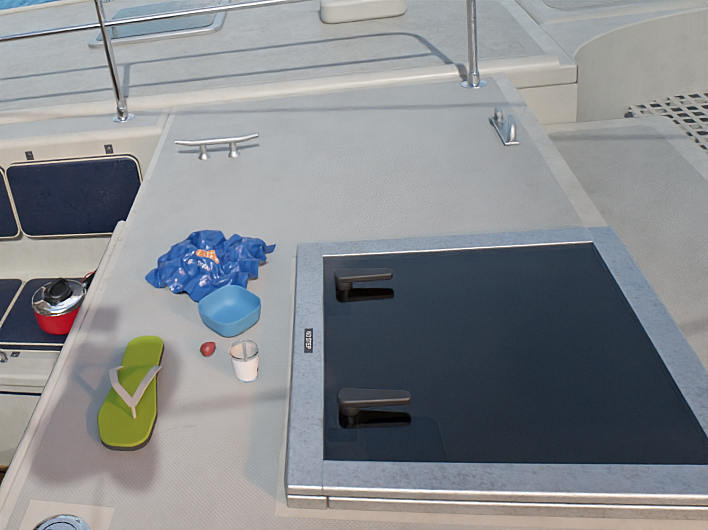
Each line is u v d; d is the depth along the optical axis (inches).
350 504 35.15
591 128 75.74
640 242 57.13
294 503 36.20
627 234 58.50
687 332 47.30
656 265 54.16
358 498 34.95
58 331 84.01
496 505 32.57
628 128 73.78
